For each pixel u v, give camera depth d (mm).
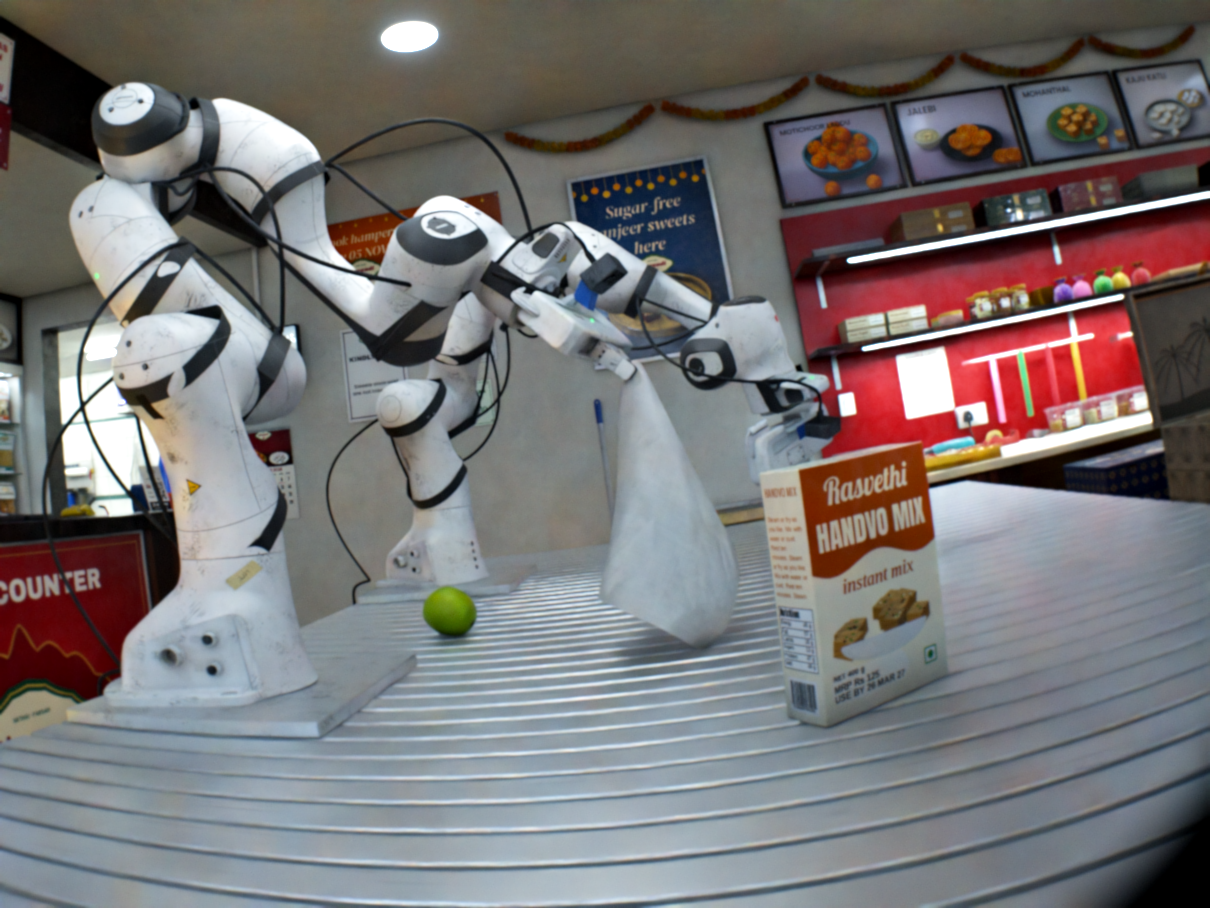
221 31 2701
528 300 910
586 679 769
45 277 4037
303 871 389
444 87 3382
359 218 3943
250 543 804
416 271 926
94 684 1870
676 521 845
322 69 3084
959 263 3289
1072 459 3027
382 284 959
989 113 3367
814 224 3463
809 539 539
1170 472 1123
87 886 355
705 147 3647
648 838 394
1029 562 848
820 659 521
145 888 359
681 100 3709
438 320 968
